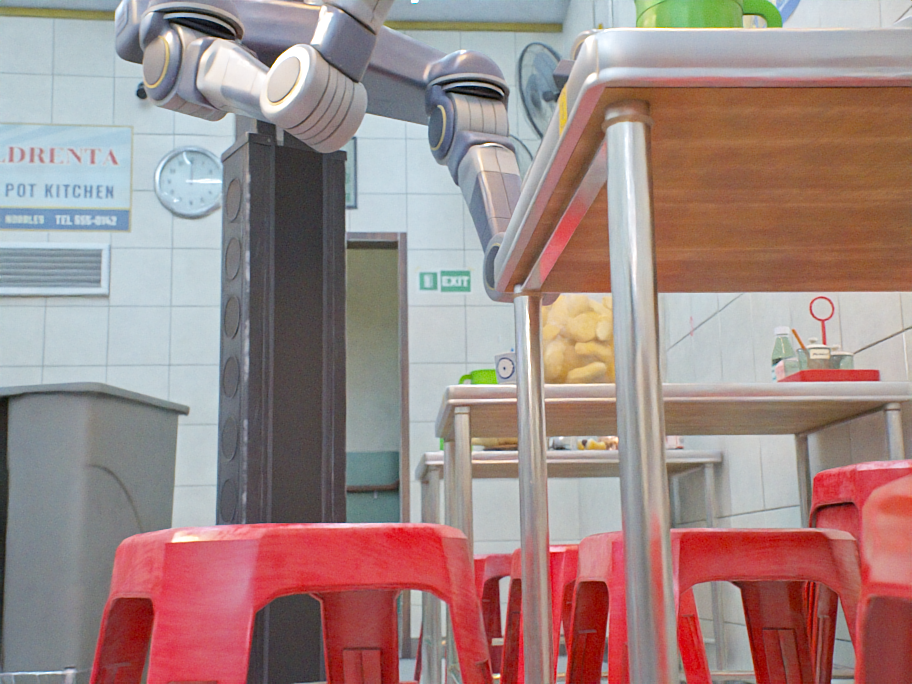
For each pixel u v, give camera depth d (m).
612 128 0.807
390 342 7.672
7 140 6.310
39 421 2.946
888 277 1.324
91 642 2.900
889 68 0.792
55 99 6.371
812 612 1.884
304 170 1.797
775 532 1.275
